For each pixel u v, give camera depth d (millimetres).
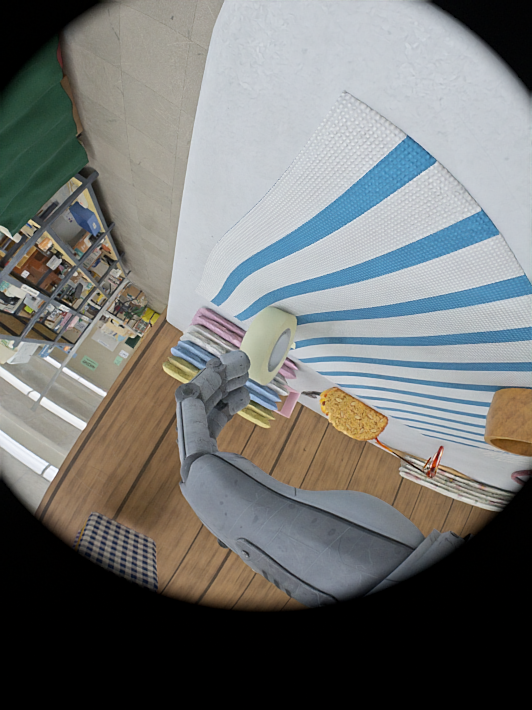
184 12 732
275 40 63
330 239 117
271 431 762
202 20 736
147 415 669
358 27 52
